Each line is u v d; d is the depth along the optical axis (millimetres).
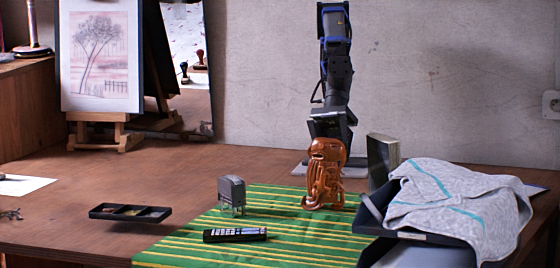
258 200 3140
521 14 3257
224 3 3630
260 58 3621
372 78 3483
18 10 3956
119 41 3680
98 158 3617
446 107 3408
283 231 2889
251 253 2749
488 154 3388
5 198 3254
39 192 3296
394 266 2566
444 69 3385
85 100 3723
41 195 3267
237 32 3634
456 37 3349
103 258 2790
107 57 3694
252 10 3596
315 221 2954
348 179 3295
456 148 3424
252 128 3688
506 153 3365
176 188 3279
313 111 3041
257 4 3584
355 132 3545
